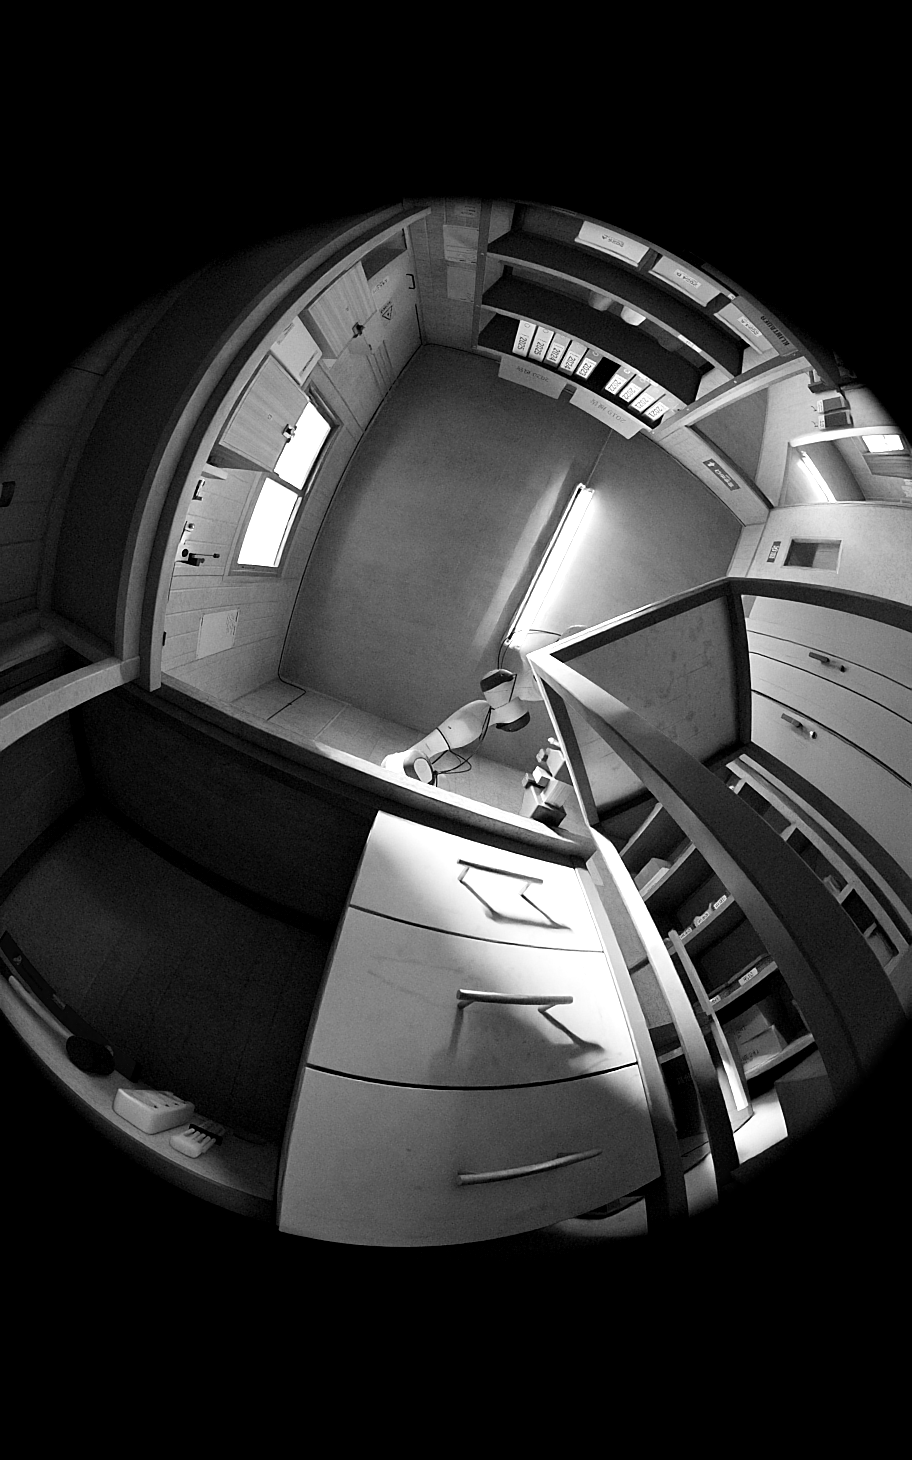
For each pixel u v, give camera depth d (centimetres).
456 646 204.8
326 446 118.7
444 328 87.4
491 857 53.2
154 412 16.7
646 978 97.3
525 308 47.8
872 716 41.6
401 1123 13.1
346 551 177.5
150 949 43.3
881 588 38.5
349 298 22.7
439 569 184.0
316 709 192.8
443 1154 10.6
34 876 26.9
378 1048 19.9
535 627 198.9
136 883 54.4
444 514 168.9
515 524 171.0
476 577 186.0
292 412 47.3
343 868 65.2
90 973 24.9
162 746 52.9
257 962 59.4
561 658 43.3
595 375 83.8
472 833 57.5
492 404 133.2
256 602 140.3
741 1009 67.9
